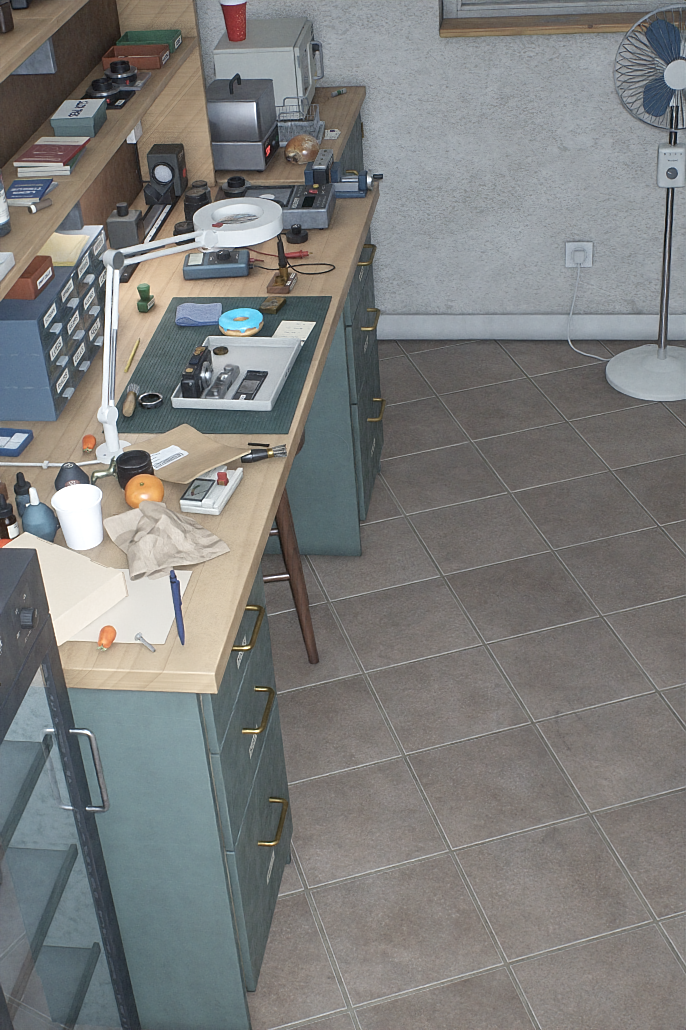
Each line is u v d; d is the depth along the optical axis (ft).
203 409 9.489
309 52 14.394
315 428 12.336
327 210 11.763
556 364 15.697
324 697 11.423
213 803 7.841
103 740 7.700
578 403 14.968
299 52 13.792
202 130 12.588
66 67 10.981
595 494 13.543
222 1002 8.717
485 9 14.731
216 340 10.202
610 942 9.260
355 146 14.792
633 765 10.562
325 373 12.040
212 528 8.340
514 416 14.839
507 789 10.449
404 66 14.821
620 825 10.085
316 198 11.944
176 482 8.667
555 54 14.546
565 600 12.239
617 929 9.342
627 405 14.865
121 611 7.730
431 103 14.985
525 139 15.048
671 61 13.367
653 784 10.390
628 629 11.861
